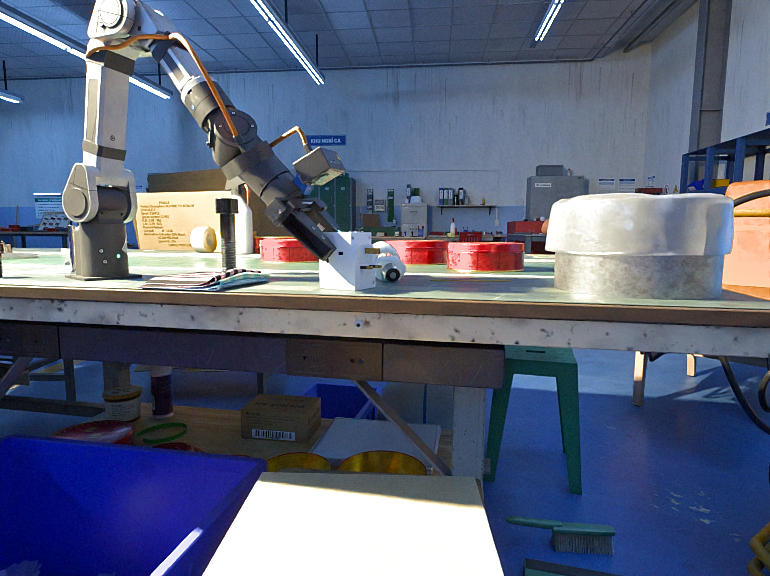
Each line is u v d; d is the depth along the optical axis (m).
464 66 9.040
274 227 2.260
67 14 7.084
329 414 2.065
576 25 7.414
